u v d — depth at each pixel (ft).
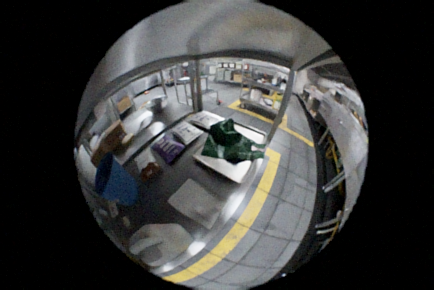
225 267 0.583
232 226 1.425
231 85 8.870
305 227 0.943
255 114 4.428
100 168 0.552
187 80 3.429
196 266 0.550
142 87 10.131
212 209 1.091
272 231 1.207
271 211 1.581
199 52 1.247
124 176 0.876
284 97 1.324
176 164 1.650
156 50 0.456
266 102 4.116
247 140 1.674
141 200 1.041
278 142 3.117
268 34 0.242
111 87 0.493
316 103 4.129
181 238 0.562
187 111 3.051
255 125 3.763
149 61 0.786
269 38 0.306
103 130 2.738
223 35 0.424
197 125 2.475
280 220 1.366
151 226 0.412
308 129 3.967
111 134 1.533
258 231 1.278
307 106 5.420
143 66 0.857
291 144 3.062
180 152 1.848
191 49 0.895
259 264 0.523
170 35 0.249
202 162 1.477
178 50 0.782
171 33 0.222
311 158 2.553
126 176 0.940
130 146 1.893
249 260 0.701
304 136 3.469
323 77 4.142
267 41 0.384
